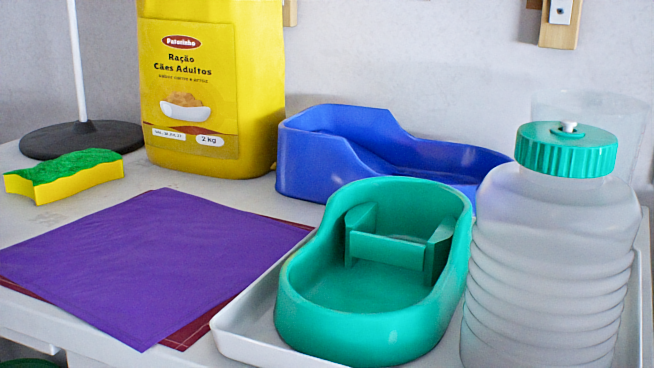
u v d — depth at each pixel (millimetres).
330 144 747
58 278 592
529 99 828
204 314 542
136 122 1110
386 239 572
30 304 552
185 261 627
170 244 663
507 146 859
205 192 805
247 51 793
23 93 1203
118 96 1109
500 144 862
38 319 543
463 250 560
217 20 780
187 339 508
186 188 817
